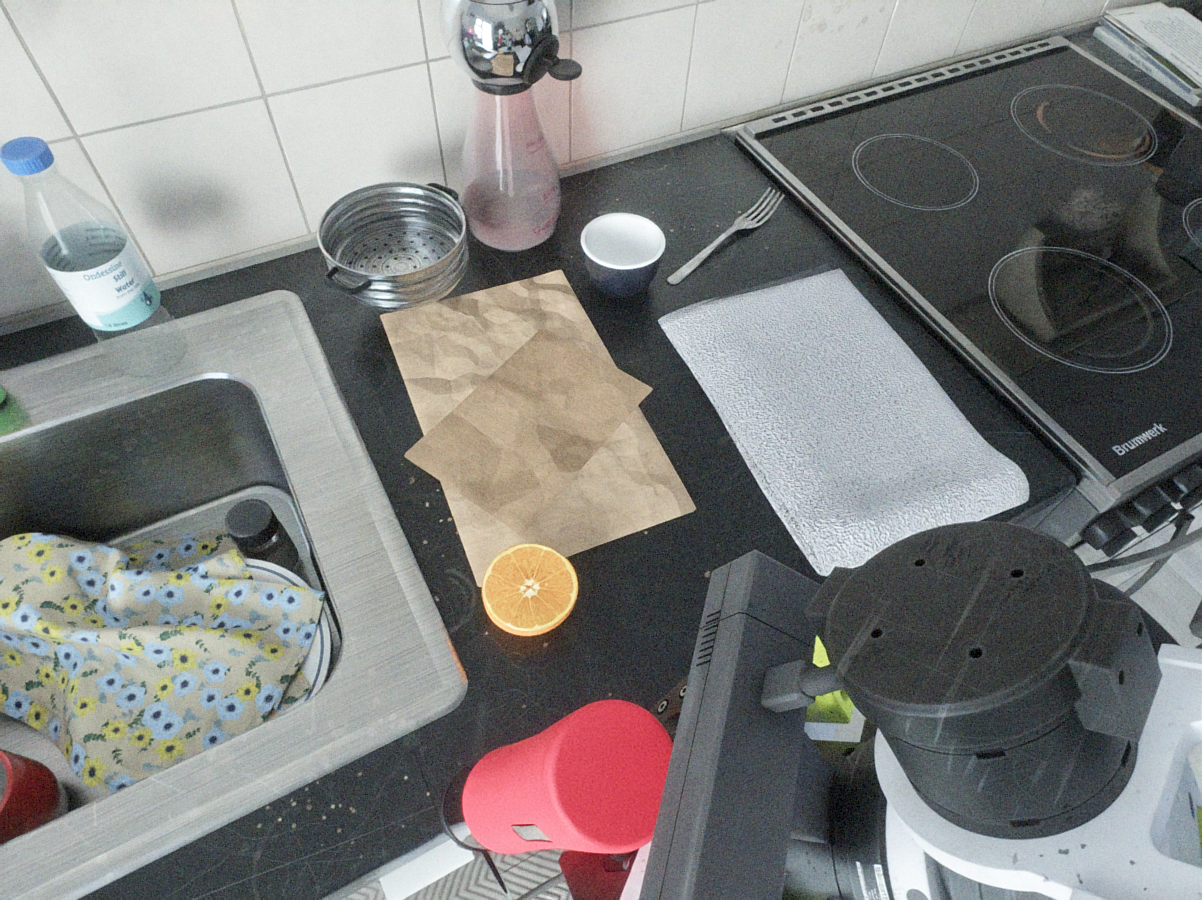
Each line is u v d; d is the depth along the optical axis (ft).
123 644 2.093
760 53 3.096
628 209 2.948
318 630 2.235
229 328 2.477
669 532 2.139
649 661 1.922
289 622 2.252
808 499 2.143
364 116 2.493
